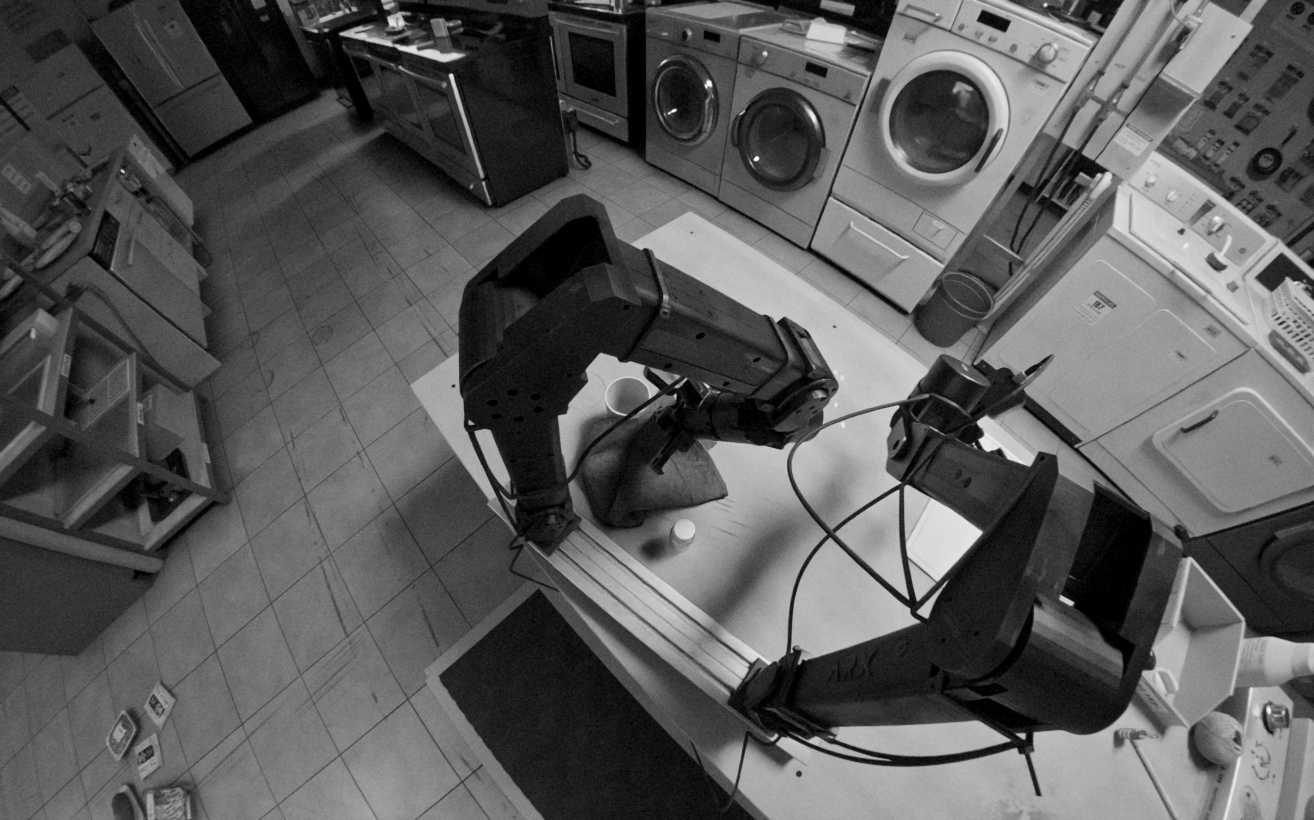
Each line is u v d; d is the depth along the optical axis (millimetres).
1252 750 304
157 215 2113
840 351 748
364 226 2397
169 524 1288
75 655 1069
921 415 381
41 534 840
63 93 2056
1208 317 861
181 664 1130
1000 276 2154
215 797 923
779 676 351
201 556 1344
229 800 926
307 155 3094
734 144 1944
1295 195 1296
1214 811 290
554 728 1124
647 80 2137
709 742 452
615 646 511
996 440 652
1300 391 686
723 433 407
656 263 211
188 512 1322
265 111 3649
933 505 592
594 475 604
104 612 1119
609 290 163
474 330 203
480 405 203
